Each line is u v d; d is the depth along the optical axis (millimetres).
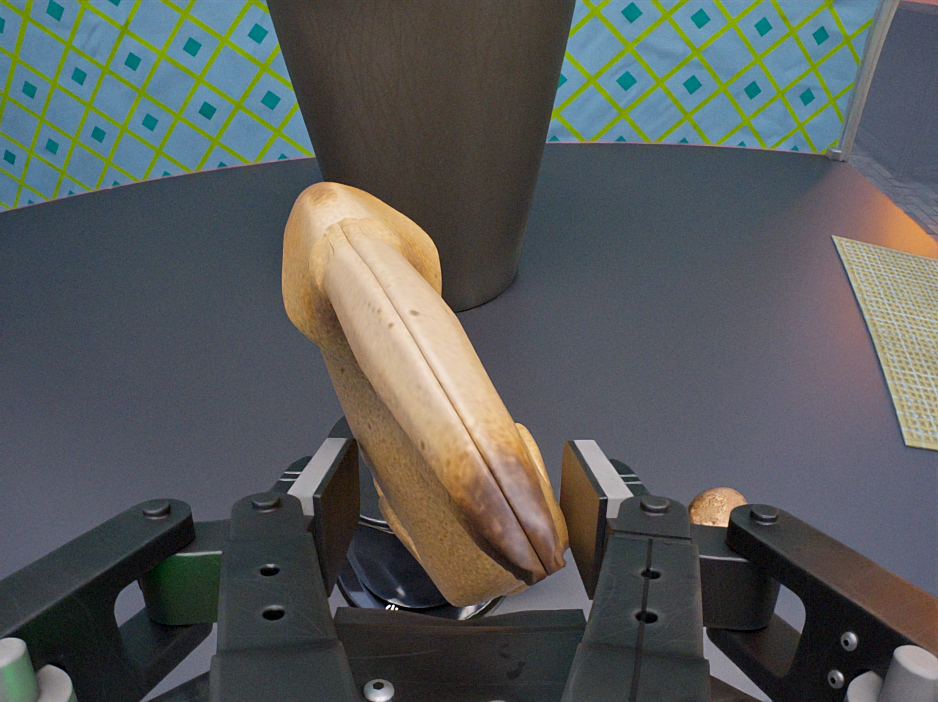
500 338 496
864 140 2859
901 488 352
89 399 461
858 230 625
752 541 79
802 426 405
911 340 467
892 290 527
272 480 395
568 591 326
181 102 734
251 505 89
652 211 653
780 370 451
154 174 813
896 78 2483
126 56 670
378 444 117
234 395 459
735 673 276
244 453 413
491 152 407
